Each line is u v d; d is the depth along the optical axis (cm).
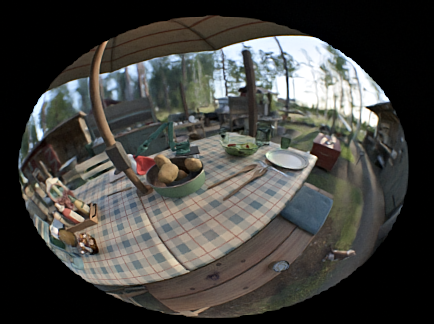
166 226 31.0
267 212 33.0
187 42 35.3
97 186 50.8
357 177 108.5
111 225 28.4
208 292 16.3
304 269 32.0
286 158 60.9
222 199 40.2
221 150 77.7
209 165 62.1
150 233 28.0
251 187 44.6
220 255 21.9
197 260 20.1
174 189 38.9
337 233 51.5
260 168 55.7
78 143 339.8
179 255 21.4
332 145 125.4
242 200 39.2
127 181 54.3
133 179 39.8
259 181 47.2
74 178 188.9
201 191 45.3
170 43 31.6
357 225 43.0
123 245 21.6
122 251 19.1
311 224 41.3
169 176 39.9
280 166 55.4
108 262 12.2
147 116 203.0
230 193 42.3
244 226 29.5
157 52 43.6
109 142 27.7
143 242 24.4
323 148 130.0
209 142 93.3
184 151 69.3
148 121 211.1
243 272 28.1
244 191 43.1
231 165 60.3
